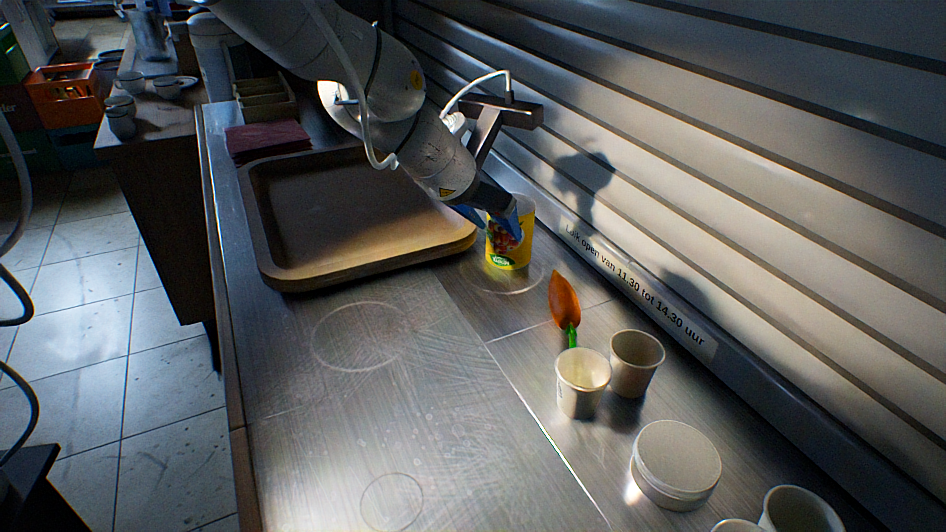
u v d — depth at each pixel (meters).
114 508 1.390
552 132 0.836
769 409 0.566
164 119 1.616
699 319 0.631
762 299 0.544
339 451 0.543
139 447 1.545
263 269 0.739
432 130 0.543
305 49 0.395
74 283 2.192
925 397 0.421
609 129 0.707
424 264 0.825
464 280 0.792
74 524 0.625
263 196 0.953
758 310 0.558
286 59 0.402
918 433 0.437
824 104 0.440
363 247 0.824
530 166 0.917
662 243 0.668
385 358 0.655
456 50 1.084
